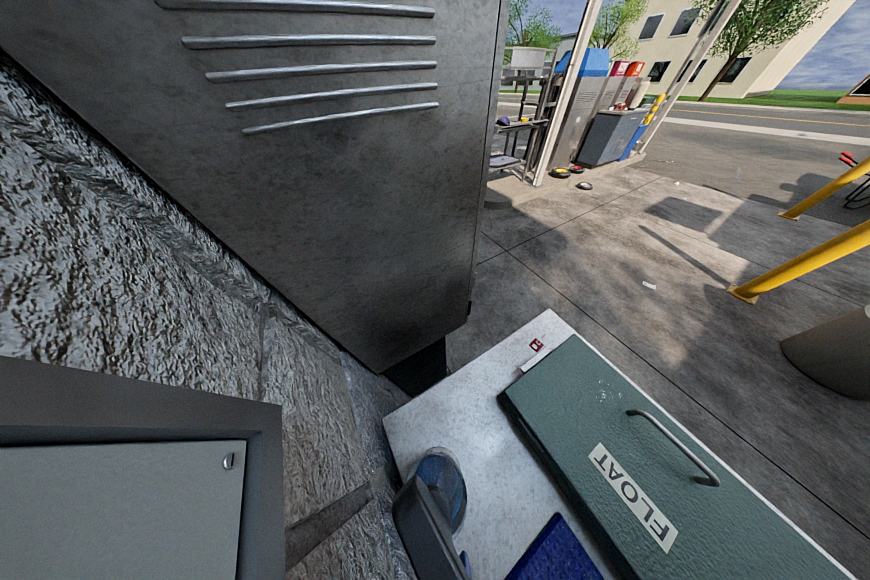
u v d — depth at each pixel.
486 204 2.567
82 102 0.088
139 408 0.054
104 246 0.086
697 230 2.113
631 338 1.285
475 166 0.244
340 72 0.129
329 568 0.126
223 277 0.166
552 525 0.234
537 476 0.271
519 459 0.286
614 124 2.704
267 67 0.112
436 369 0.951
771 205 2.459
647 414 0.244
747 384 1.046
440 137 0.197
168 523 0.052
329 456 0.176
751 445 0.868
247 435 0.086
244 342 0.150
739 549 0.181
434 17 0.134
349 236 0.219
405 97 0.159
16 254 0.061
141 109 0.098
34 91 0.084
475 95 0.186
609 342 1.276
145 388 0.057
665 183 3.054
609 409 0.275
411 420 0.328
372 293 0.302
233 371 0.127
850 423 0.891
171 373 0.094
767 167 3.491
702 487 0.213
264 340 0.182
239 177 0.138
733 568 0.174
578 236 2.111
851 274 1.563
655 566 0.179
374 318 0.347
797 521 0.702
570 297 1.551
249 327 0.167
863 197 2.541
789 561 0.173
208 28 0.093
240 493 0.073
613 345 1.260
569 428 0.263
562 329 0.431
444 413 0.334
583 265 1.795
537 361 0.347
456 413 0.333
